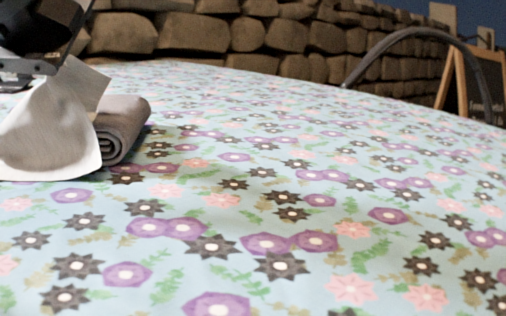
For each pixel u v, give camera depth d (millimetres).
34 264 232
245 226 286
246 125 558
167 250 254
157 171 385
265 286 219
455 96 1620
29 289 209
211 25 1598
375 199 330
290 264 240
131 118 435
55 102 389
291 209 312
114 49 1395
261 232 278
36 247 251
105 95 524
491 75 1546
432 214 299
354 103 750
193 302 206
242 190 347
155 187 349
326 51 2083
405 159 434
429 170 400
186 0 1497
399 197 333
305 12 1902
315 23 1996
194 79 967
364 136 523
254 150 452
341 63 2167
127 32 1380
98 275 226
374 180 371
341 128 559
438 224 282
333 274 228
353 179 373
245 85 899
